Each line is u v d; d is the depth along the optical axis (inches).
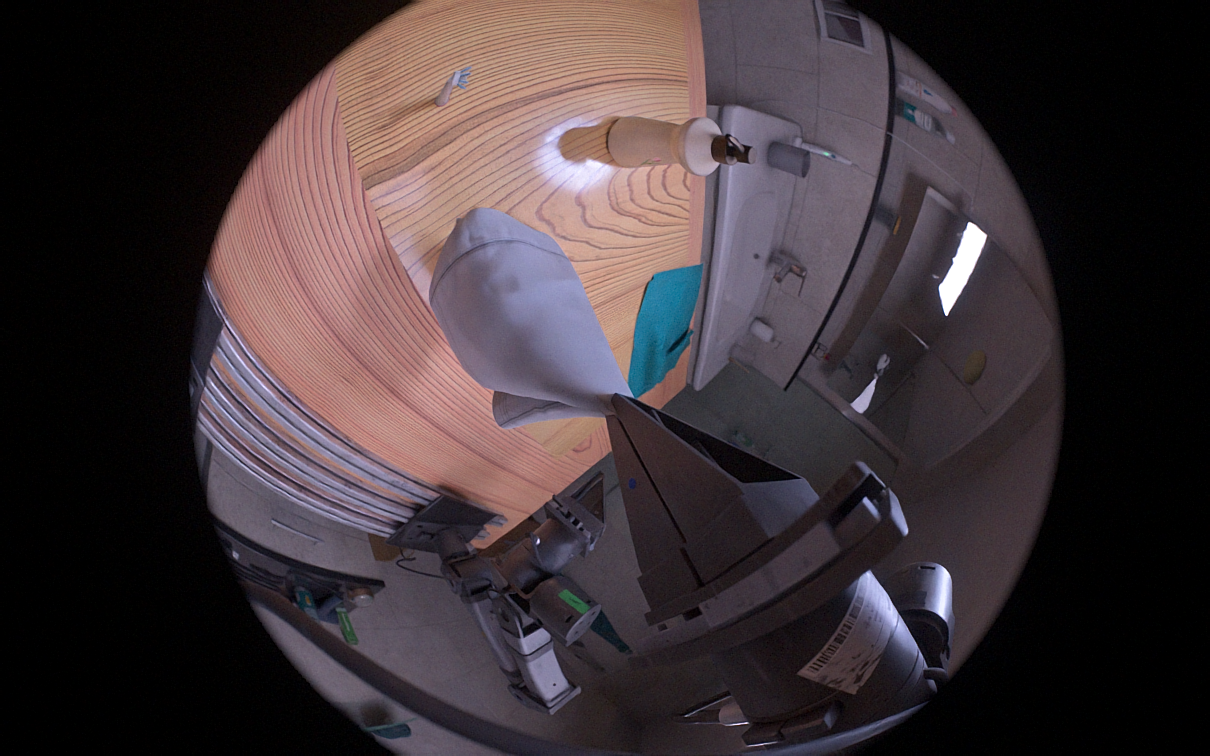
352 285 5.90
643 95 8.05
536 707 7.26
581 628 8.34
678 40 5.56
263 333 2.90
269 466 3.77
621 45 5.16
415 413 11.17
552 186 9.42
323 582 8.42
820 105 13.22
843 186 19.49
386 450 10.59
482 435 15.73
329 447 6.71
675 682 42.92
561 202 10.25
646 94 8.06
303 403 5.57
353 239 5.00
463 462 15.71
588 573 66.82
